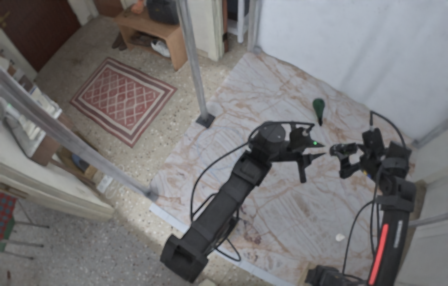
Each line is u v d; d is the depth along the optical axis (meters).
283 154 0.585
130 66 2.089
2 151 0.697
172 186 0.882
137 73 2.051
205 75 2.016
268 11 0.860
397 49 0.629
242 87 1.023
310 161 0.581
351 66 0.844
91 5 2.290
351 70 0.865
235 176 0.525
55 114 1.016
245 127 0.956
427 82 0.633
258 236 0.810
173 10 1.521
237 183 0.515
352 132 0.936
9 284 1.334
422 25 0.477
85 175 1.608
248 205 0.850
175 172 0.901
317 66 0.970
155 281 1.454
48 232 1.563
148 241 1.556
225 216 0.466
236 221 0.679
